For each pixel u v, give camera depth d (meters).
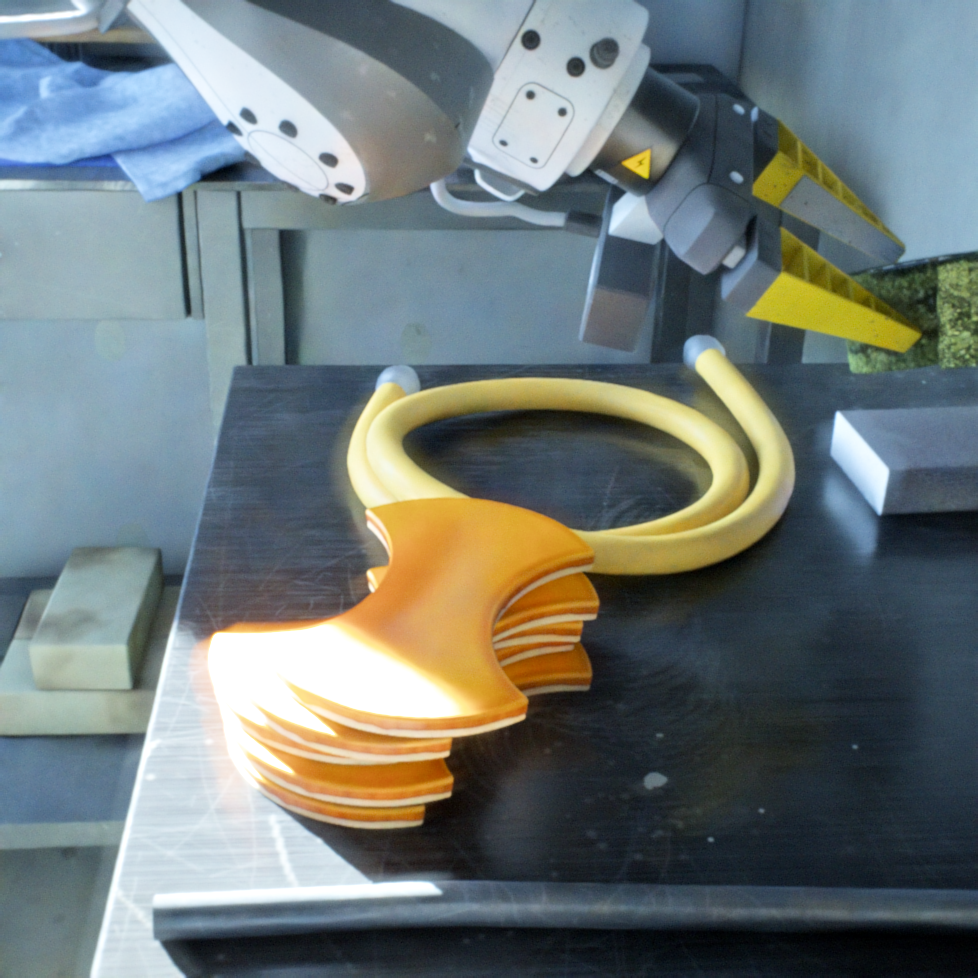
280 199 1.208
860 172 1.297
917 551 0.648
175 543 1.983
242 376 0.808
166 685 0.539
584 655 0.550
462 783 0.492
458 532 0.551
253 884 0.445
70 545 1.971
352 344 1.860
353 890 0.426
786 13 1.525
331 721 0.459
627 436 0.750
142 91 1.307
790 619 0.593
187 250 1.224
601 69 0.555
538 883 0.432
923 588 0.619
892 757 0.512
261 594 0.599
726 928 0.428
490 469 0.711
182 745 0.507
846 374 0.836
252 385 0.797
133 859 0.454
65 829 1.520
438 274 1.823
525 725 0.523
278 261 1.727
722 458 0.694
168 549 1.986
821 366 0.846
